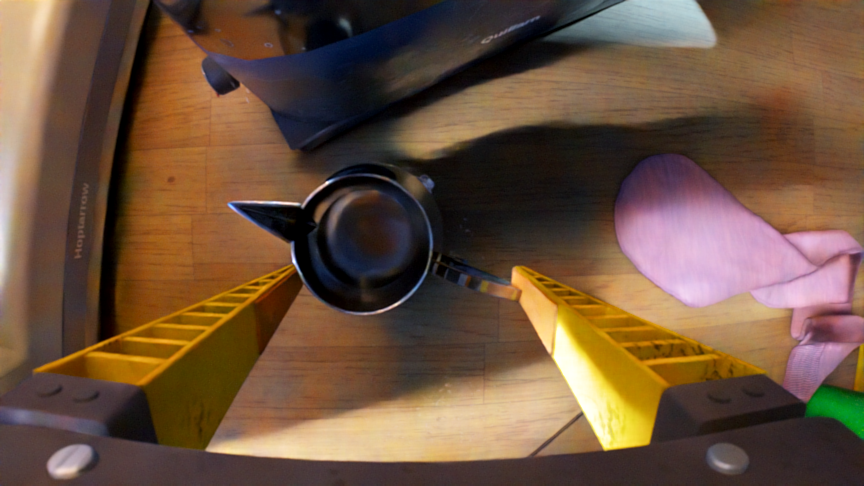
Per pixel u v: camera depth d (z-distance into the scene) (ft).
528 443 0.961
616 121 0.931
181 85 0.843
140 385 0.220
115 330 0.861
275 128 0.868
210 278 0.875
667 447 0.167
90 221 0.730
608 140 0.932
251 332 0.406
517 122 0.912
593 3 0.780
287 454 0.913
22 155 0.544
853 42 0.988
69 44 0.575
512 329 0.939
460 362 0.933
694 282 0.947
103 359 0.252
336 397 0.914
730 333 0.994
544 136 0.919
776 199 0.985
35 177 0.568
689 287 0.950
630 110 0.933
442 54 0.653
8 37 0.521
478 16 0.556
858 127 1.005
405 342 0.920
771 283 0.965
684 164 0.944
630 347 0.309
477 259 0.922
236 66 0.476
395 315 0.914
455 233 0.915
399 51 0.553
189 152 0.854
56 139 0.598
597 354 0.335
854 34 0.987
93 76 0.654
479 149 0.908
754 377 0.238
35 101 0.543
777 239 0.960
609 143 0.933
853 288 1.024
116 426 0.189
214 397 0.315
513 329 0.939
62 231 0.653
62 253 0.660
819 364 0.992
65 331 0.681
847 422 0.858
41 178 0.579
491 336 0.936
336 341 0.907
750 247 0.946
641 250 0.935
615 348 0.305
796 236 0.970
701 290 0.941
